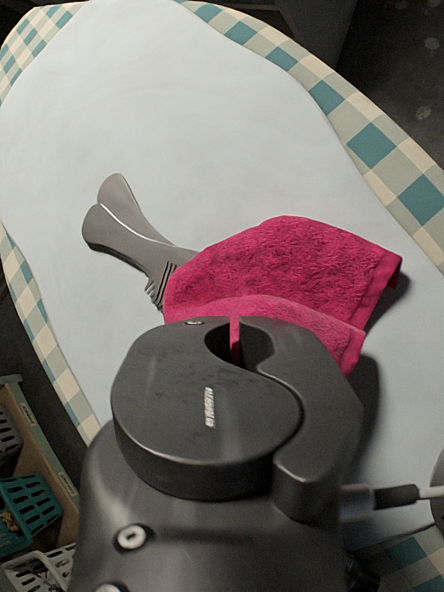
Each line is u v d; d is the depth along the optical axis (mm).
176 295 265
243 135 278
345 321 242
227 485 74
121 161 327
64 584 1128
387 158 235
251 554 59
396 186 233
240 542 62
